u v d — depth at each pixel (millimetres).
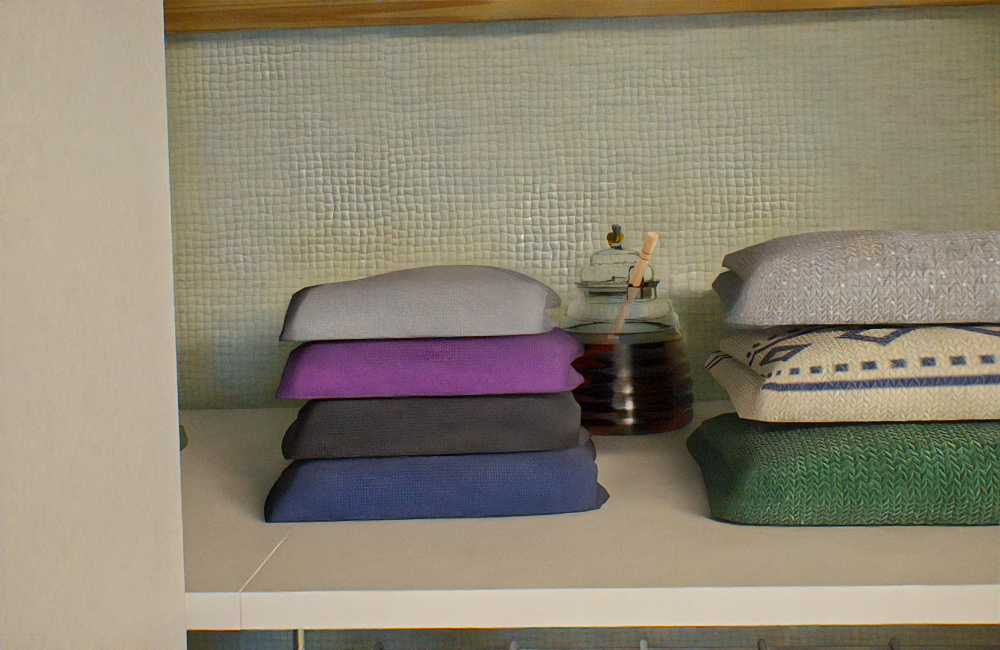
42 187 548
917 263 888
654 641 1341
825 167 1318
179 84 1354
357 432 949
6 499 509
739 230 1325
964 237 902
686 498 973
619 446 1141
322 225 1349
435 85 1339
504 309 951
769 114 1320
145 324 660
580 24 1328
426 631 1355
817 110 1317
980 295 883
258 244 1354
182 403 1363
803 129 1318
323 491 939
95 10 608
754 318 912
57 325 558
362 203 1346
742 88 1321
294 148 1349
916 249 895
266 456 1143
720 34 1320
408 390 947
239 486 1046
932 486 866
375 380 950
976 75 1307
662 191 1328
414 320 952
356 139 1345
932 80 1309
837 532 880
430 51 1338
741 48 1319
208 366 1360
